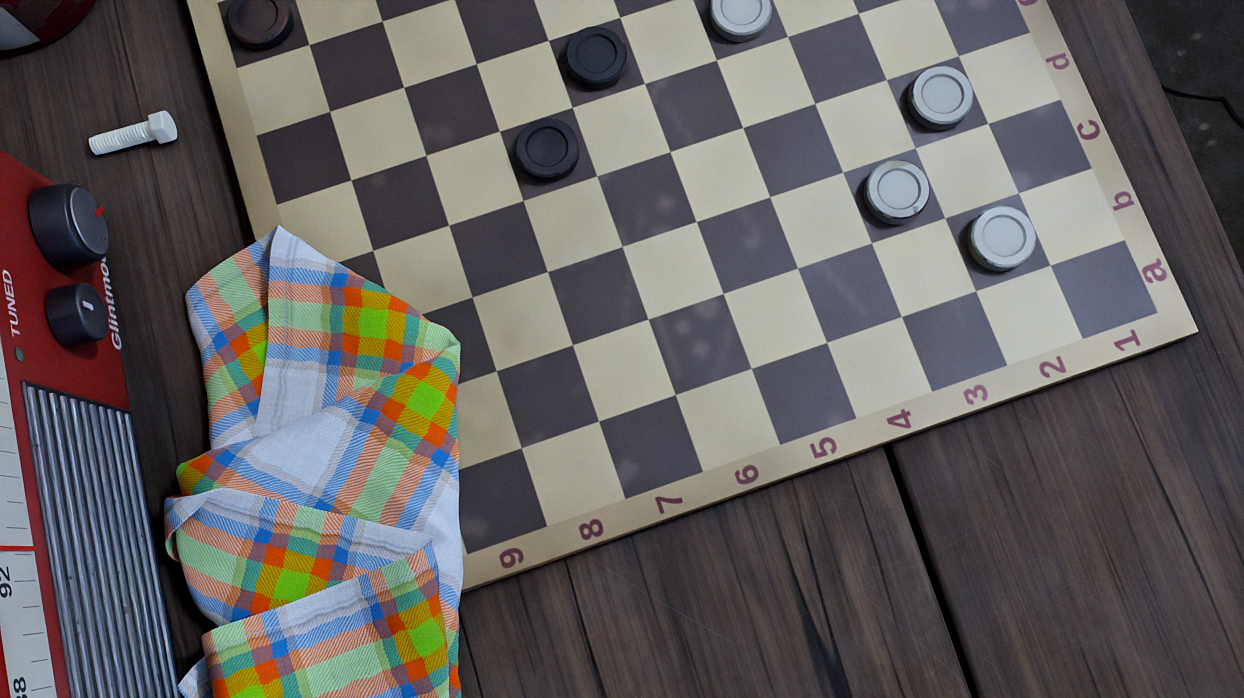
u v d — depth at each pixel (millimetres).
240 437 471
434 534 452
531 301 485
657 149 498
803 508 478
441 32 511
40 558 373
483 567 462
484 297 485
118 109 519
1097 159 495
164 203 509
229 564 454
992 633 467
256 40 502
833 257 487
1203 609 468
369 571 452
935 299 483
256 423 472
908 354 478
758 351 479
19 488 371
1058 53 505
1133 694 461
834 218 491
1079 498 478
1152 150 509
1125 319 480
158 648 438
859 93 503
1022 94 501
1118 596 469
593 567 474
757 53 507
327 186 497
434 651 442
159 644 439
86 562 401
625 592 471
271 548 456
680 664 465
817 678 463
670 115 501
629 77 505
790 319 482
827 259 487
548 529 465
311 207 495
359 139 501
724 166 496
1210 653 464
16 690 339
